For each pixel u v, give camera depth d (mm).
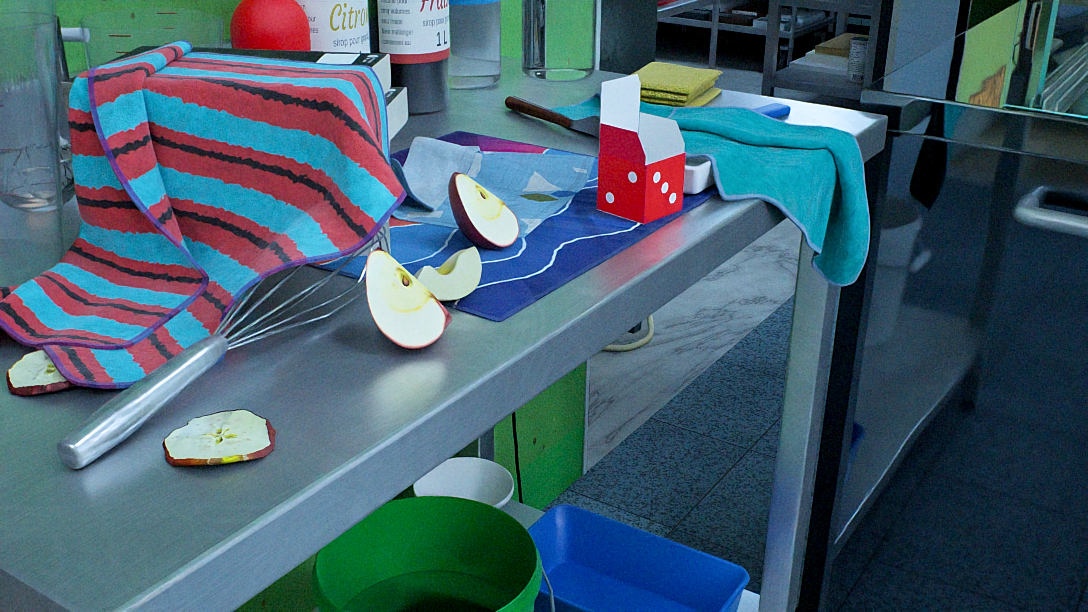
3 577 503
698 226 921
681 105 1241
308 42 1035
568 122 1166
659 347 2714
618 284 809
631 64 2412
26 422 620
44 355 681
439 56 1213
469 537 1355
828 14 5782
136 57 786
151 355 692
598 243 880
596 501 2116
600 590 1561
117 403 596
